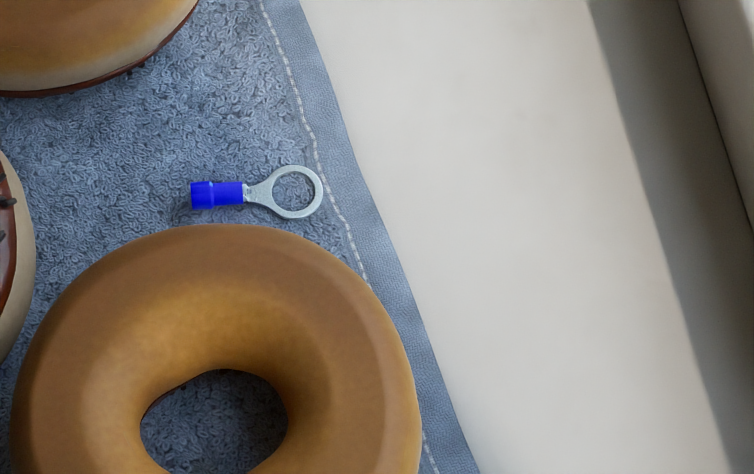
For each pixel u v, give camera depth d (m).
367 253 0.468
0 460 0.449
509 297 0.468
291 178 0.476
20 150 0.481
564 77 0.491
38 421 0.420
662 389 0.458
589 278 0.469
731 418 0.455
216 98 0.485
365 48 0.495
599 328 0.464
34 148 0.481
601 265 0.471
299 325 0.427
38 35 0.459
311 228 0.471
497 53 0.494
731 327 0.464
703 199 0.477
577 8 0.499
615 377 0.459
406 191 0.479
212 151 0.480
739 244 0.472
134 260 0.434
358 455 0.415
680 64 0.492
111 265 0.435
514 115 0.487
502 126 0.486
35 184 0.477
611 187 0.479
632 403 0.457
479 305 0.467
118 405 0.425
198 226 0.441
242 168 0.478
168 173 0.478
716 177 0.479
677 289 0.468
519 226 0.475
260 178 0.477
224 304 0.430
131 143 0.481
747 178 0.467
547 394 0.458
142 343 0.428
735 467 0.450
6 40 0.459
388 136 0.485
